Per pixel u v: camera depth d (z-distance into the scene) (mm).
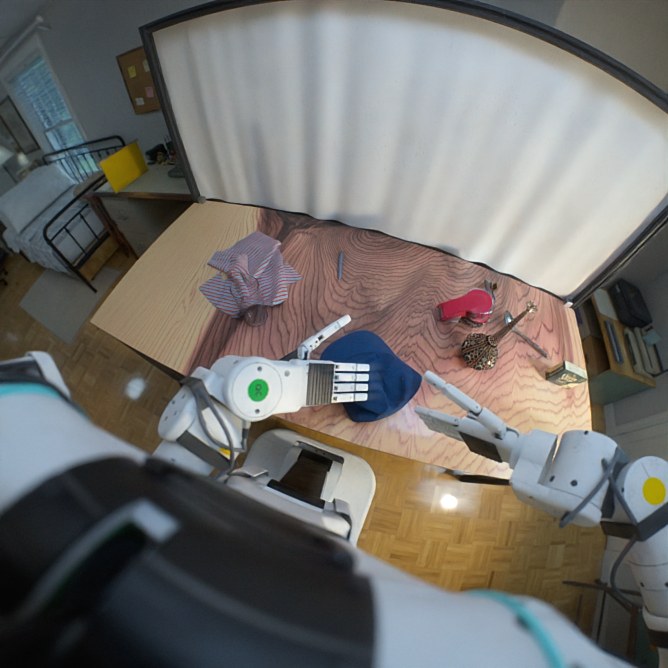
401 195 751
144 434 1185
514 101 394
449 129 523
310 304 727
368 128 592
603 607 530
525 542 929
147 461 85
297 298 736
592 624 537
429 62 396
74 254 1407
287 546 74
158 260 806
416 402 594
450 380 625
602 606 538
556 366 594
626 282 1158
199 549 52
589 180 447
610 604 536
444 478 1162
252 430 1265
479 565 893
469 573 874
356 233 897
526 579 805
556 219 593
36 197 1386
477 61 352
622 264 534
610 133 322
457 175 628
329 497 720
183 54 465
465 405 283
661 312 964
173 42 426
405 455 528
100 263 1757
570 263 682
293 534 86
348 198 822
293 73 503
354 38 391
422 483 1151
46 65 815
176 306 706
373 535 1013
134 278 760
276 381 317
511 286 813
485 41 306
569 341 703
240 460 1178
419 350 667
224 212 951
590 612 586
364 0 303
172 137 711
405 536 1007
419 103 494
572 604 650
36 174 1459
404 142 603
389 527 1034
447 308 689
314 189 827
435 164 621
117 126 1320
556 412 574
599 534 860
